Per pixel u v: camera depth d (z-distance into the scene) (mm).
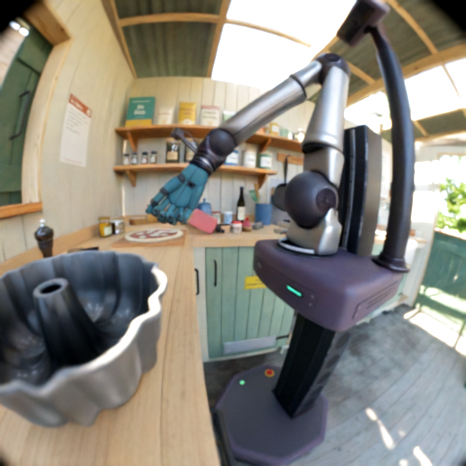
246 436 459
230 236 858
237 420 531
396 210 243
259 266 376
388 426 454
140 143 1084
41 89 219
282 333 1110
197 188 379
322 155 293
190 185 375
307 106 1268
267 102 314
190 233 891
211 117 1030
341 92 247
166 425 102
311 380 464
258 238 856
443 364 648
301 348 522
